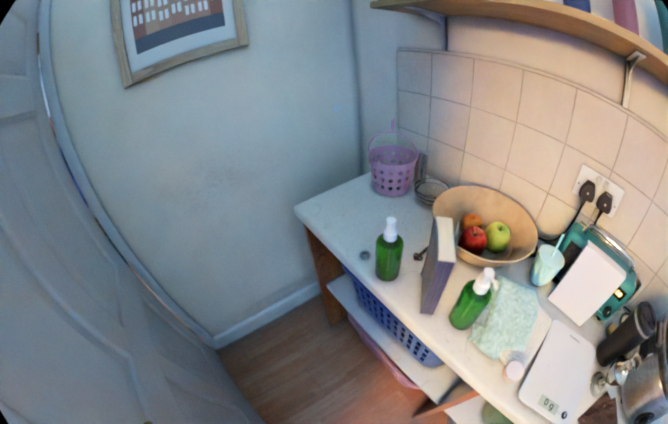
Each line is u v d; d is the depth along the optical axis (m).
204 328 1.138
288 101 0.851
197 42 0.536
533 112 0.447
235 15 0.545
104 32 0.314
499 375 0.327
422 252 0.591
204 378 0.760
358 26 0.787
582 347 0.283
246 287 1.188
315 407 0.996
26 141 0.178
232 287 1.131
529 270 0.499
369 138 1.097
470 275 0.525
